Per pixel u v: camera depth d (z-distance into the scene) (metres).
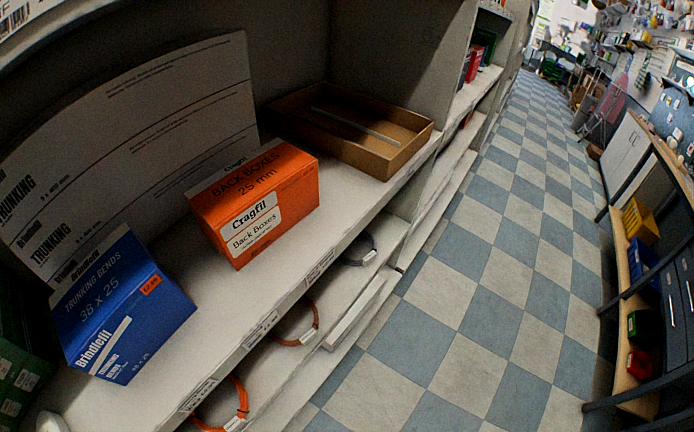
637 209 1.163
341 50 0.599
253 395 0.488
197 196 0.279
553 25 4.316
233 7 0.345
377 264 0.751
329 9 0.528
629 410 0.530
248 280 0.313
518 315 1.118
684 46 0.614
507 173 1.895
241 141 0.402
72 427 0.122
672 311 0.509
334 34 0.576
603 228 1.602
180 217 0.363
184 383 0.217
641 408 0.510
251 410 0.464
